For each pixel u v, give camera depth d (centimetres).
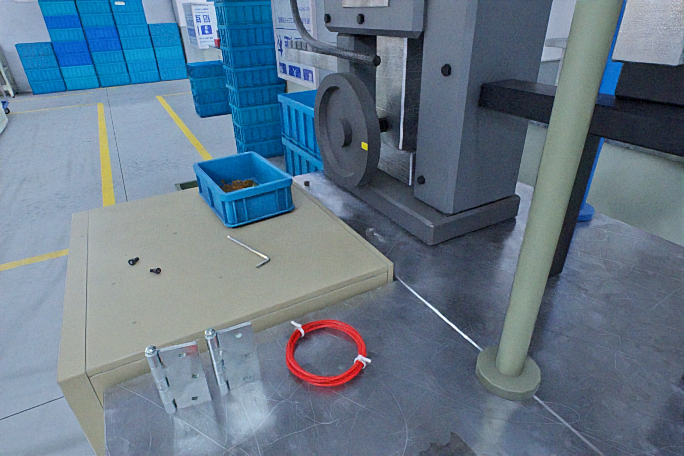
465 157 68.5
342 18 83.4
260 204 77.2
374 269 63.4
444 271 67.4
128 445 42.0
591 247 72.5
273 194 77.8
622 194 134.3
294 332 54.1
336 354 52.2
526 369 47.2
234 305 56.7
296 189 91.9
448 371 49.2
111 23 722.5
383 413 44.4
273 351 52.9
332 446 41.3
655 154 121.1
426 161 74.0
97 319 55.0
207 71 500.3
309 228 75.6
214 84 510.5
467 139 66.9
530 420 43.1
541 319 56.6
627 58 44.4
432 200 75.4
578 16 29.5
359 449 40.9
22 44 676.6
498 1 58.3
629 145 126.8
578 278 64.6
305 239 72.1
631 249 71.5
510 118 69.7
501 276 65.7
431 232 72.7
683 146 41.9
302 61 118.1
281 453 40.8
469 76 61.5
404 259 70.9
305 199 87.0
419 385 47.5
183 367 43.2
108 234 76.0
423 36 67.1
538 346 52.3
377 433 42.4
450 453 40.3
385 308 59.7
